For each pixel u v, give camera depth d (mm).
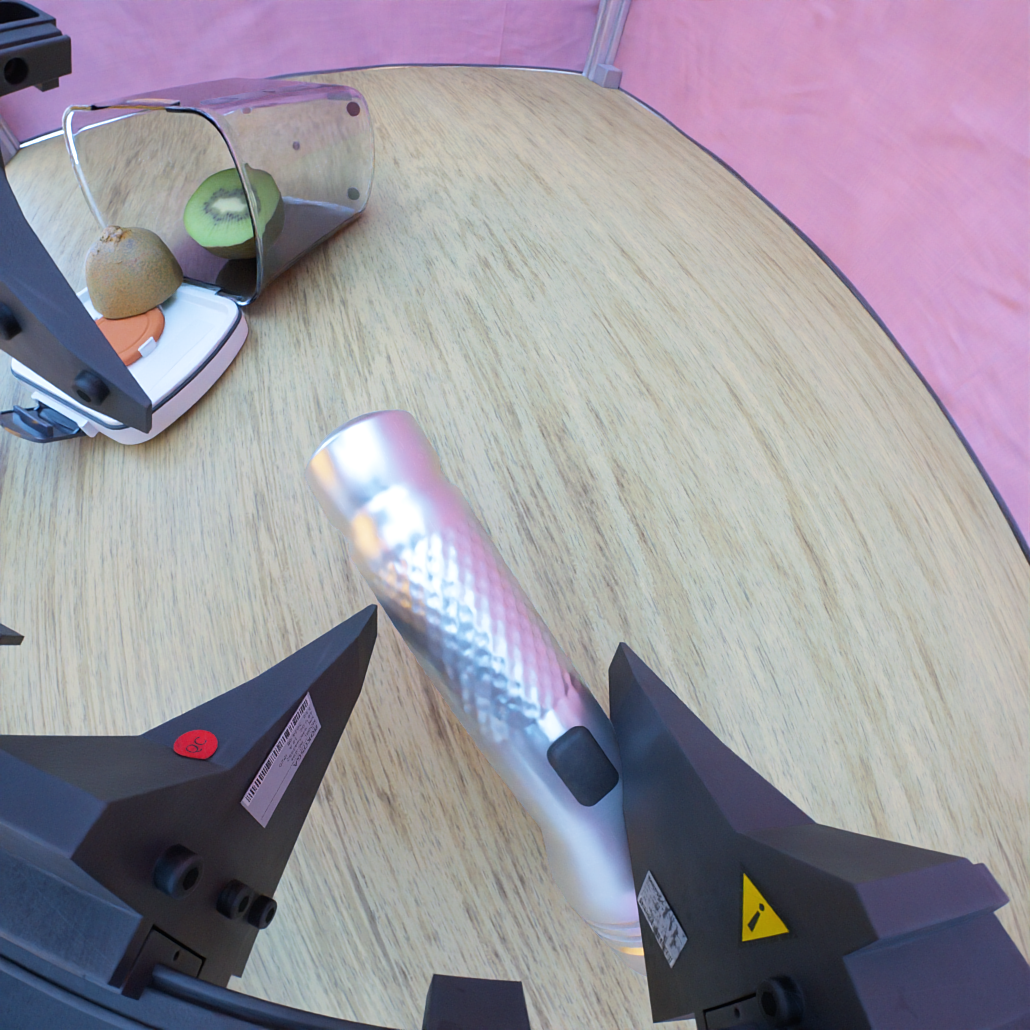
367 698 141
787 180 320
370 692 142
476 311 217
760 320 257
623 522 181
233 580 148
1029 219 162
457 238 242
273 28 304
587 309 230
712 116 356
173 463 162
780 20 241
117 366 51
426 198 259
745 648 166
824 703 161
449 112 334
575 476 186
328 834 120
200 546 151
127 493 153
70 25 212
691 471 196
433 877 120
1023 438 212
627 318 232
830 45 219
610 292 240
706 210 315
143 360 164
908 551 202
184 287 182
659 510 186
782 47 254
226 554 151
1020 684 180
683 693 156
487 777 136
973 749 159
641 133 377
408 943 109
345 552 159
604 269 249
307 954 102
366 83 358
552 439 192
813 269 310
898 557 199
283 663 73
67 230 216
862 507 208
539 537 173
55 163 256
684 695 156
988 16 128
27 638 122
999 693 175
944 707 167
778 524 193
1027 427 207
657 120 411
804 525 195
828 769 149
